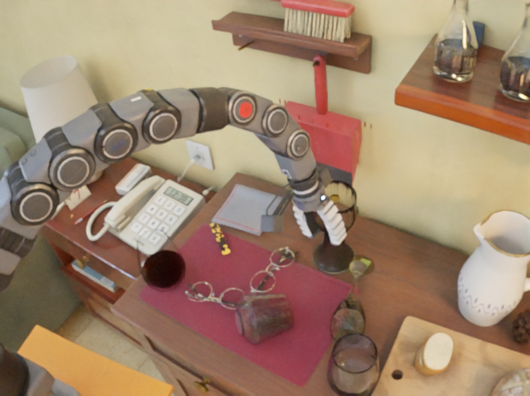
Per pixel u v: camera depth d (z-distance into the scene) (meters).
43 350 0.855
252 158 1.196
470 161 0.846
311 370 0.826
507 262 0.718
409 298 0.917
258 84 1.022
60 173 0.474
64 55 1.374
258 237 1.071
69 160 0.473
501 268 0.736
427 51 0.679
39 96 1.159
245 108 0.585
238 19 0.888
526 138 0.539
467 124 0.578
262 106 0.608
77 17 1.215
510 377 0.689
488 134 0.788
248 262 1.019
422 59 0.662
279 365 0.840
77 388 0.793
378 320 0.890
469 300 0.812
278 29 0.838
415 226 1.034
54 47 1.377
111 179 1.438
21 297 1.530
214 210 1.145
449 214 0.956
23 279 1.516
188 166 1.277
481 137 0.801
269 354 0.858
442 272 0.952
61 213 1.348
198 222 1.121
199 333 0.906
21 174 0.476
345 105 0.930
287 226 1.087
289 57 0.928
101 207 1.333
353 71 0.868
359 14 0.782
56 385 0.751
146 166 1.424
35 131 1.247
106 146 0.492
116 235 1.249
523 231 0.769
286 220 1.101
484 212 0.900
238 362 0.854
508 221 0.782
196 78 1.117
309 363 0.837
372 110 0.902
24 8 1.333
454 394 0.741
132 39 1.151
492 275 0.757
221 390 0.968
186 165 1.383
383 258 0.996
